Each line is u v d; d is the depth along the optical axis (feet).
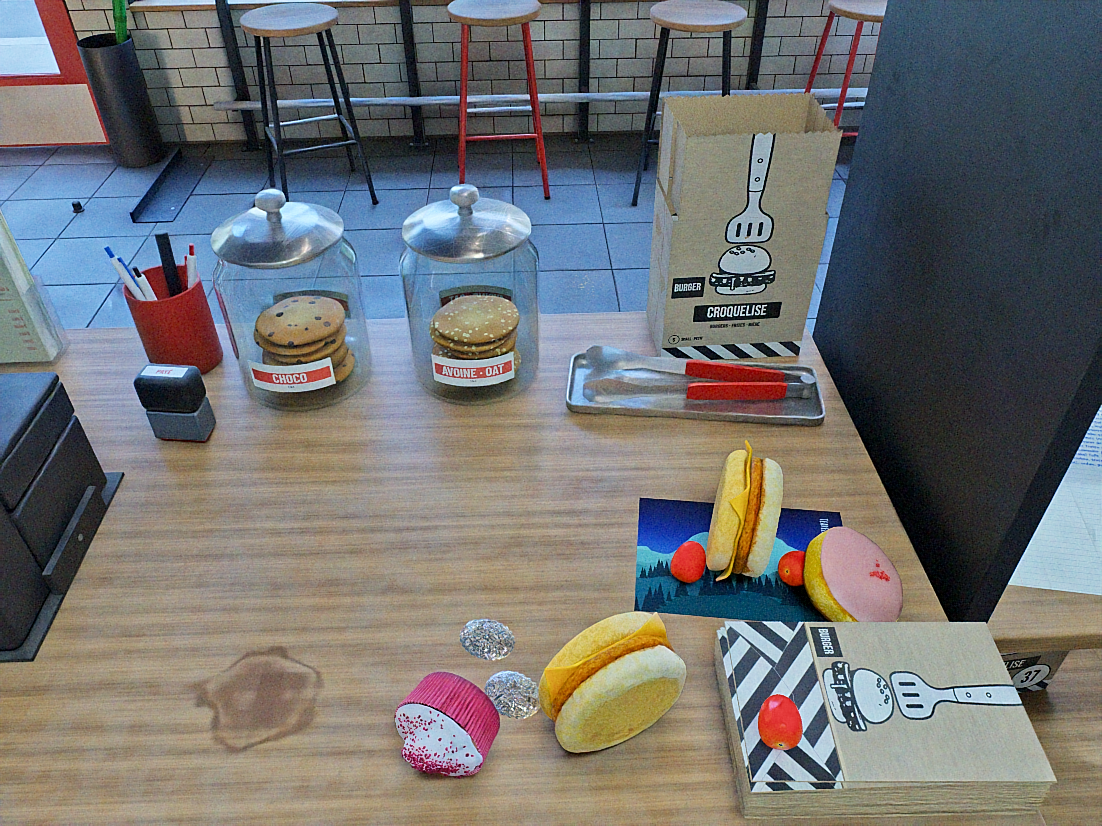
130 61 10.878
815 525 2.443
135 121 11.226
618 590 2.269
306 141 12.218
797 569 2.213
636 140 12.178
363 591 2.270
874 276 2.781
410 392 2.927
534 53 11.593
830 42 11.672
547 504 2.515
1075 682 3.669
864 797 1.740
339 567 2.334
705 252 2.781
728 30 9.306
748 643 1.974
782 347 3.055
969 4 2.135
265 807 1.824
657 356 3.082
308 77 11.658
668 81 11.919
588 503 2.517
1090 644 2.381
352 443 2.726
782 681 1.897
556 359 3.070
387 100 11.184
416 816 1.808
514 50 11.557
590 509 2.498
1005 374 2.034
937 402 2.380
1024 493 1.973
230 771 1.886
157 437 2.717
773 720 1.729
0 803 1.830
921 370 2.470
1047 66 1.828
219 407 2.870
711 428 2.774
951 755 1.759
